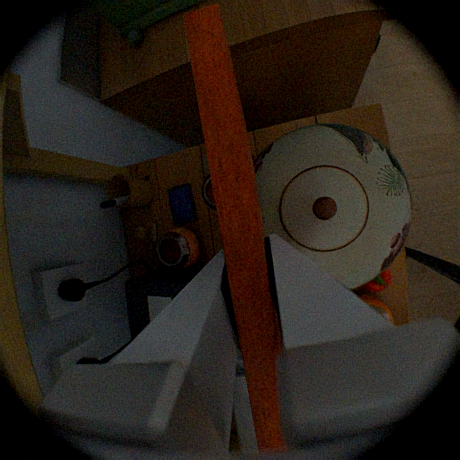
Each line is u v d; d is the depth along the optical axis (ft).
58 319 1.338
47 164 1.245
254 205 0.190
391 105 3.401
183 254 1.485
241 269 0.195
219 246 1.680
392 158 0.822
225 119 0.190
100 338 1.607
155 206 1.848
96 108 1.836
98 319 1.621
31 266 1.236
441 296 3.264
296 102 2.377
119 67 1.763
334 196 0.772
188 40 0.190
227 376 0.164
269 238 0.275
